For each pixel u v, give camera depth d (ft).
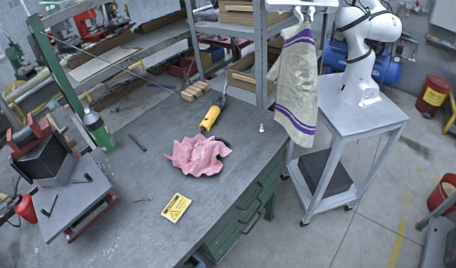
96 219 1.823
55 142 1.665
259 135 2.491
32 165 1.471
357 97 2.584
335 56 7.473
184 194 2.004
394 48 6.706
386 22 1.867
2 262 1.391
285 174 4.938
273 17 2.598
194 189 2.038
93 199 1.573
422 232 3.458
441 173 4.391
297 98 2.037
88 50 2.916
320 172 3.984
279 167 3.144
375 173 3.229
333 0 1.534
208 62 4.145
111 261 1.528
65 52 8.217
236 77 3.411
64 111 3.500
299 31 1.624
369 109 2.583
